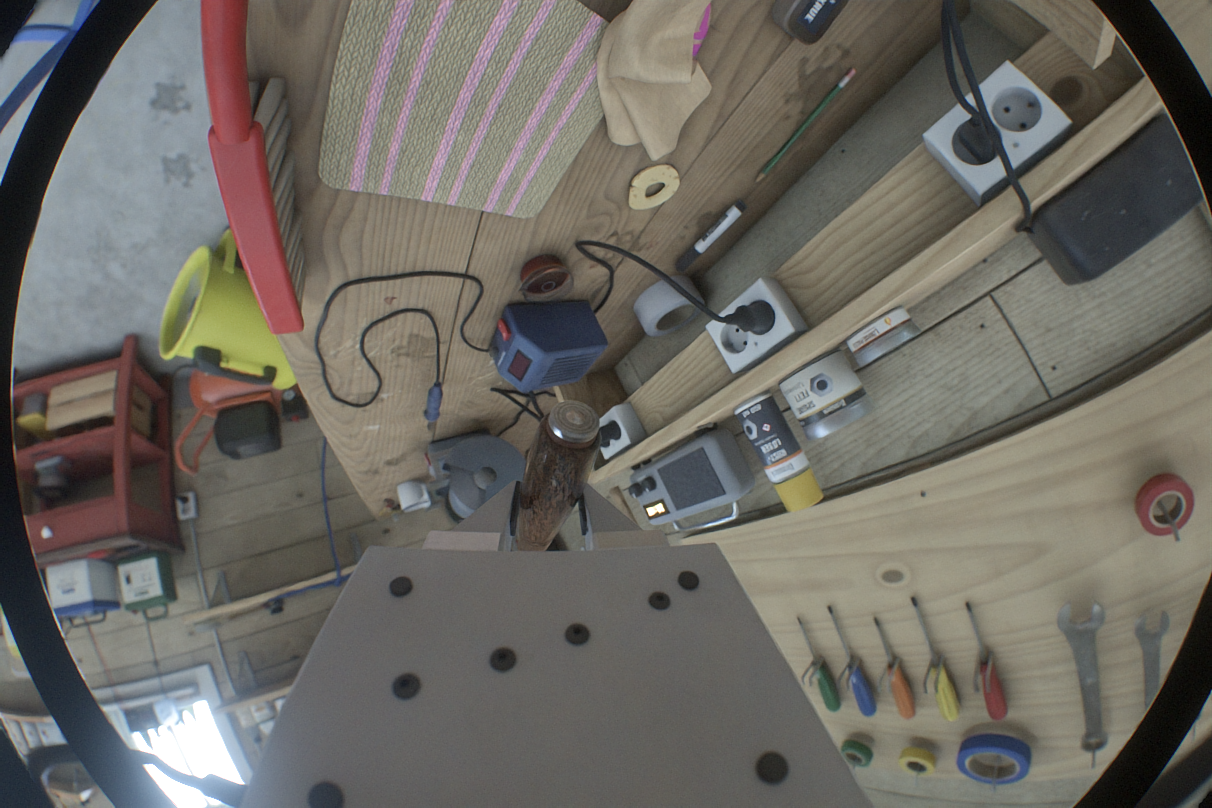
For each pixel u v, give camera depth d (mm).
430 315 390
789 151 384
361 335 364
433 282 351
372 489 889
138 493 808
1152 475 174
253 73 115
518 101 216
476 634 72
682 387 543
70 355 588
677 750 52
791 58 255
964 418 352
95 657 437
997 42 211
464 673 62
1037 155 164
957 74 260
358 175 207
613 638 76
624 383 850
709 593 92
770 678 67
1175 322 153
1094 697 175
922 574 386
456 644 68
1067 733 204
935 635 371
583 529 147
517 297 446
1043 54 137
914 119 316
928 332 370
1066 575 245
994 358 316
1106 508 214
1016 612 289
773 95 294
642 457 596
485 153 244
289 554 1086
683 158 340
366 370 426
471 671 63
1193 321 136
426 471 962
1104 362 223
